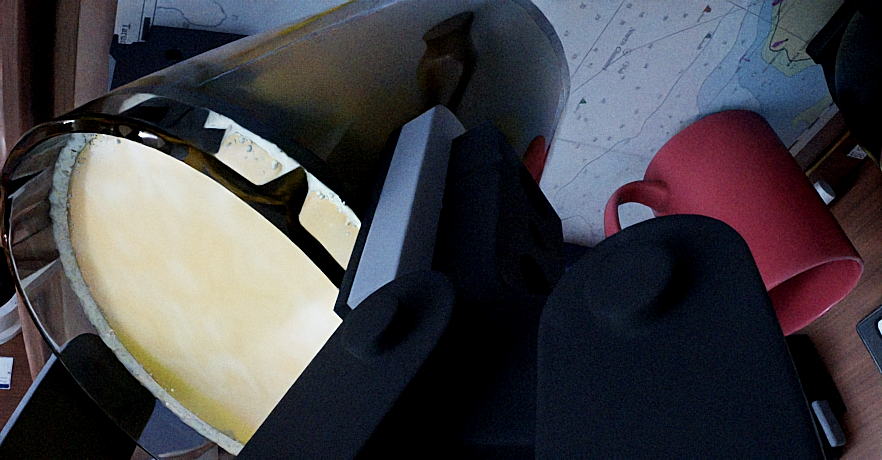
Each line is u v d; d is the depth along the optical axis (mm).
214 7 209
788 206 273
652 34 266
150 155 79
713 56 284
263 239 80
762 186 281
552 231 71
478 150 71
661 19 260
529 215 66
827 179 400
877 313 362
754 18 270
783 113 331
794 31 281
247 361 97
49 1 188
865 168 392
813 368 399
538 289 62
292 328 87
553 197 343
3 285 782
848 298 398
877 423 368
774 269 262
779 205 274
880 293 376
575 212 359
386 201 64
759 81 305
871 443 369
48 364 107
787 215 270
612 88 287
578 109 294
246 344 94
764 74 302
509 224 59
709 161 299
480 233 57
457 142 76
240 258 83
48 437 97
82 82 217
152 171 81
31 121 196
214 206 80
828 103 333
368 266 56
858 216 395
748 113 311
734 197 285
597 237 386
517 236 60
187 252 87
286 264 80
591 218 368
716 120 307
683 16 261
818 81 315
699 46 277
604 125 307
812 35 286
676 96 301
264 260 82
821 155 375
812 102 329
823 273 310
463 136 76
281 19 220
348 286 55
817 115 339
